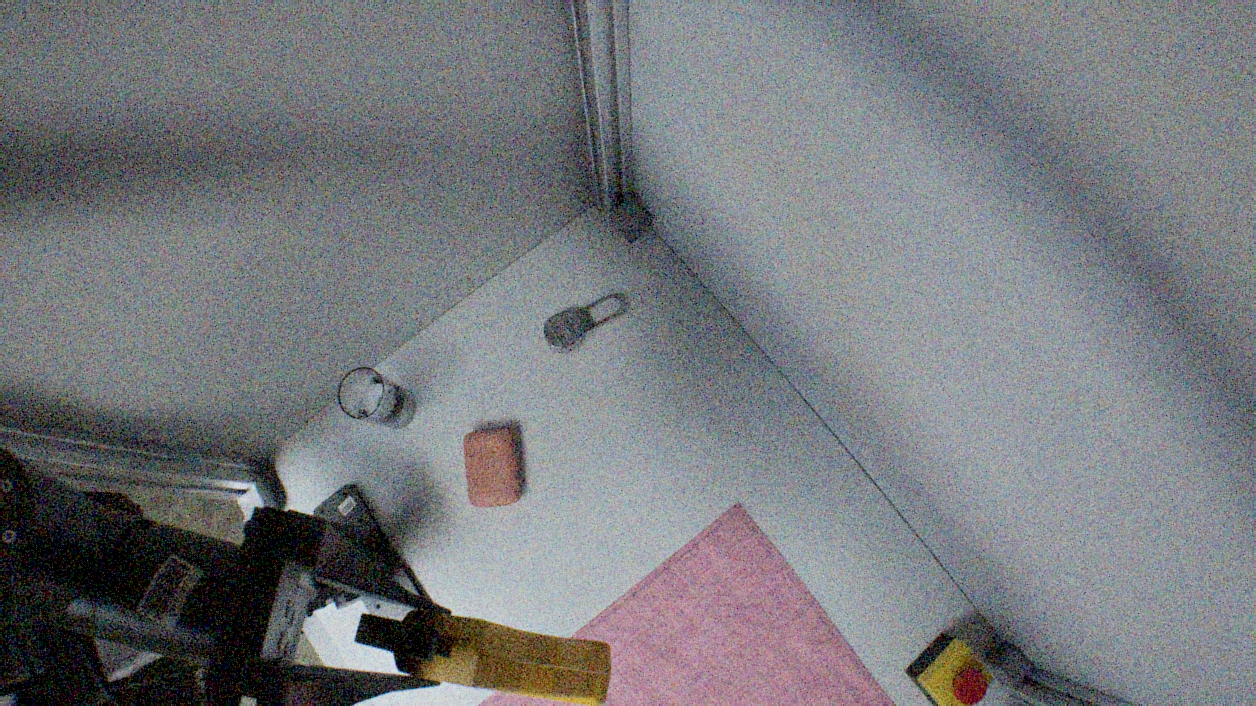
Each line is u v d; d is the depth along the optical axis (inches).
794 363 24.02
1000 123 8.40
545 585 23.42
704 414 25.53
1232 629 9.18
